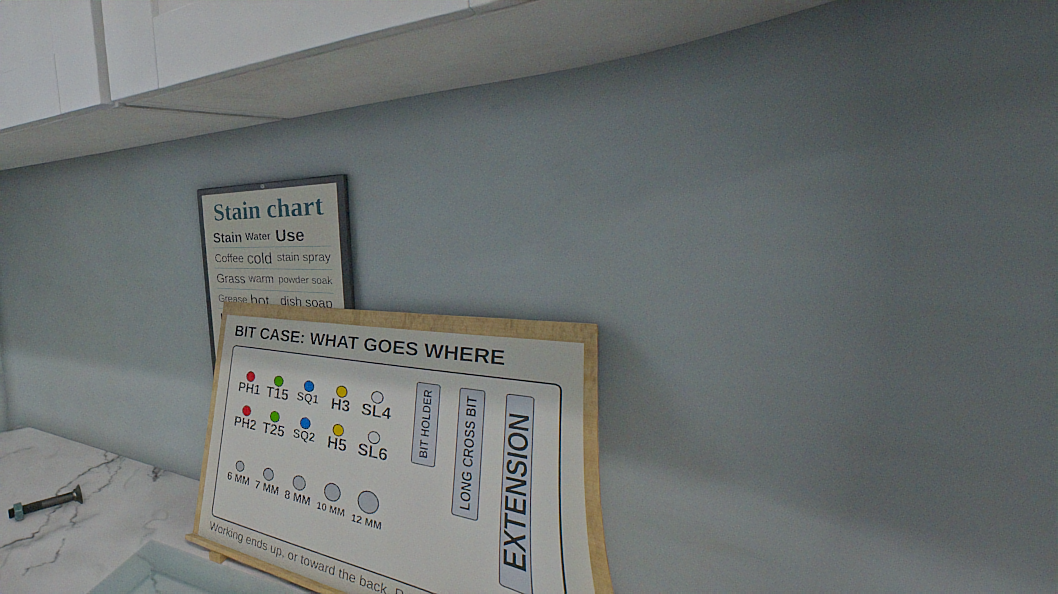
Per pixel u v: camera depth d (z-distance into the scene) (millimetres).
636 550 589
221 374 816
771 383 520
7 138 694
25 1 581
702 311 530
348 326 715
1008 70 469
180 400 957
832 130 489
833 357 505
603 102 548
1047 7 465
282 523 709
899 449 505
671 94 522
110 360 1058
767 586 552
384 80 533
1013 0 468
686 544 569
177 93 496
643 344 555
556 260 589
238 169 820
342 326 720
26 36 587
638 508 581
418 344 658
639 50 512
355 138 706
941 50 474
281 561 698
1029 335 479
